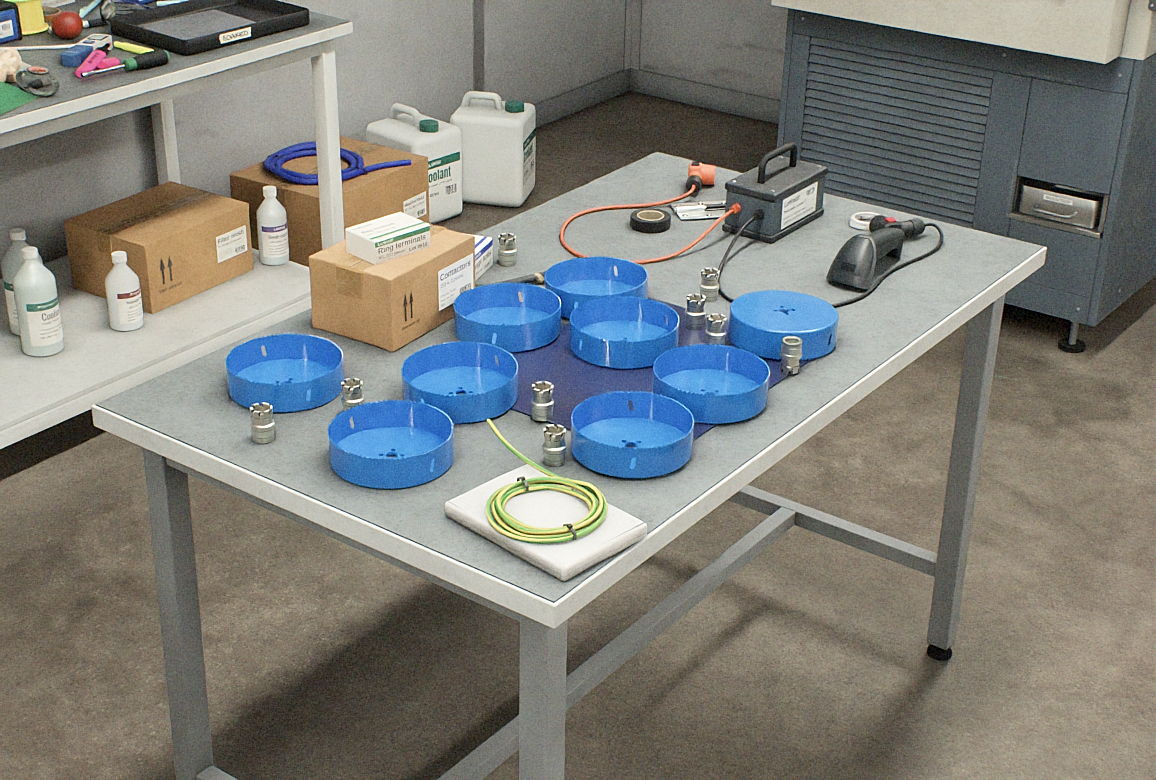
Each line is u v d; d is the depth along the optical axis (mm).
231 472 2107
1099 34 3786
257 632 3139
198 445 2143
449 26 5252
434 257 2413
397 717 2923
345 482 2066
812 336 2363
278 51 3772
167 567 2340
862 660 3088
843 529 3123
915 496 3609
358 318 2397
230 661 3060
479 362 2324
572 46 5793
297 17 3854
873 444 3809
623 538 1929
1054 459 3761
